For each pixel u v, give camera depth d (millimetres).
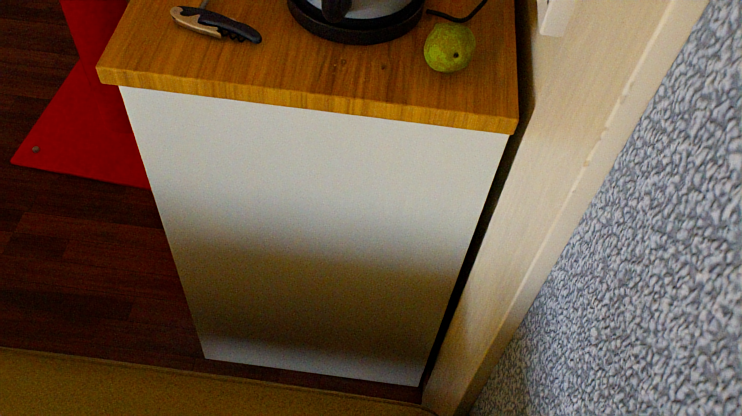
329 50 811
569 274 564
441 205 914
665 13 385
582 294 524
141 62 778
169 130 851
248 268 1117
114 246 1619
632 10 438
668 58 409
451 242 984
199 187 945
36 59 1991
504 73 806
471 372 848
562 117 574
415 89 779
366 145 831
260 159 878
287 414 801
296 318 1249
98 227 1649
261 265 1103
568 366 537
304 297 1177
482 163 834
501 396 748
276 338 1332
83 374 817
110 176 1730
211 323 1310
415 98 770
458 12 872
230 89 773
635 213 442
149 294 1547
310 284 1136
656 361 380
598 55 497
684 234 368
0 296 1521
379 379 1443
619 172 480
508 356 745
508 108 770
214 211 990
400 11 816
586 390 488
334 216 964
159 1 848
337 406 814
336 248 1034
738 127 326
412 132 803
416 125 792
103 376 817
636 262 427
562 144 563
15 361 823
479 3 886
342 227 985
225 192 947
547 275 625
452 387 987
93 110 1865
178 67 777
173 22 825
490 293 791
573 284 548
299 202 946
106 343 1469
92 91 1745
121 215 1674
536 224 616
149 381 817
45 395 797
